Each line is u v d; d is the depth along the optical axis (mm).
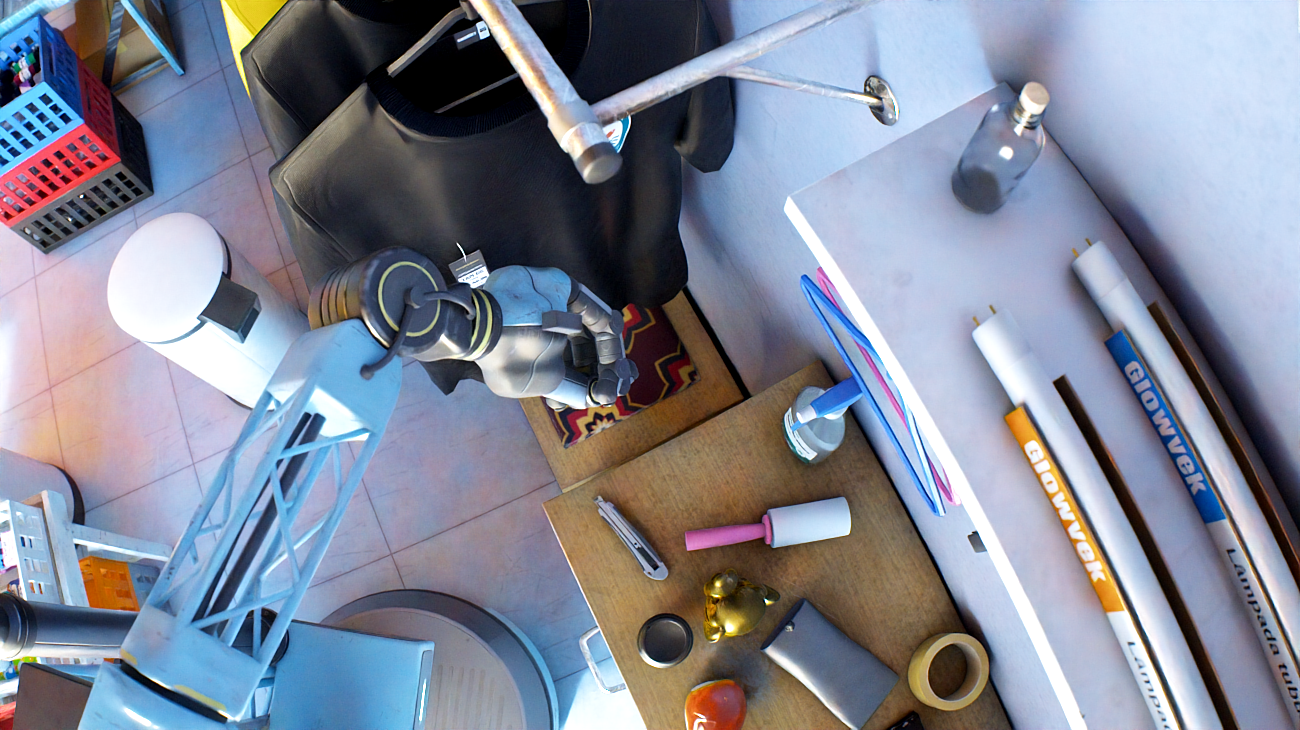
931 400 373
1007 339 349
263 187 2443
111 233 2525
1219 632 267
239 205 2437
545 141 778
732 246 1191
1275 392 276
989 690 763
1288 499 276
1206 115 277
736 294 1280
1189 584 284
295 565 471
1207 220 300
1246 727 238
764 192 968
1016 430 347
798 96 756
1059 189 397
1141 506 312
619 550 973
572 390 692
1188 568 288
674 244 1146
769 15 730
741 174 1018
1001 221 400
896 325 394
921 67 527
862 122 655
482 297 629
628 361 759
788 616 880
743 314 1289
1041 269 382
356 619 1543
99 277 2461
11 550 1450
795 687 841
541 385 652
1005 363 348
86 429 2234
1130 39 311
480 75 751
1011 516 335
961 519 750
